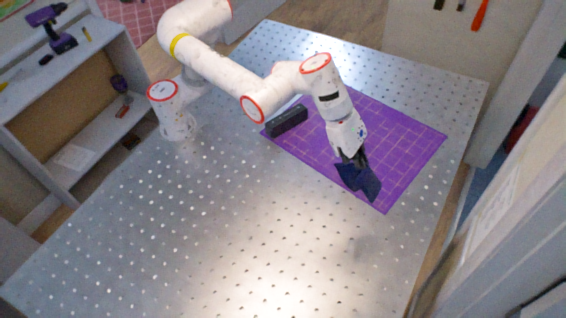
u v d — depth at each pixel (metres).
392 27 2.176
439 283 1.419
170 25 1.034
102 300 1.191
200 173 1.459
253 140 1.542
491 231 0.860
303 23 3.507
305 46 1.882
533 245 0.741
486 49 2.002
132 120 2.407
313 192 1.390
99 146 2.294
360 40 3.311
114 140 2.315
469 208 2.295
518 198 0.749
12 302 1.205
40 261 1.282
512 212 0.755
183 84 1.447
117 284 1.219
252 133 1.564
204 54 0.963
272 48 1.887
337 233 1.292
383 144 1.488
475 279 0.939
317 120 1.582
